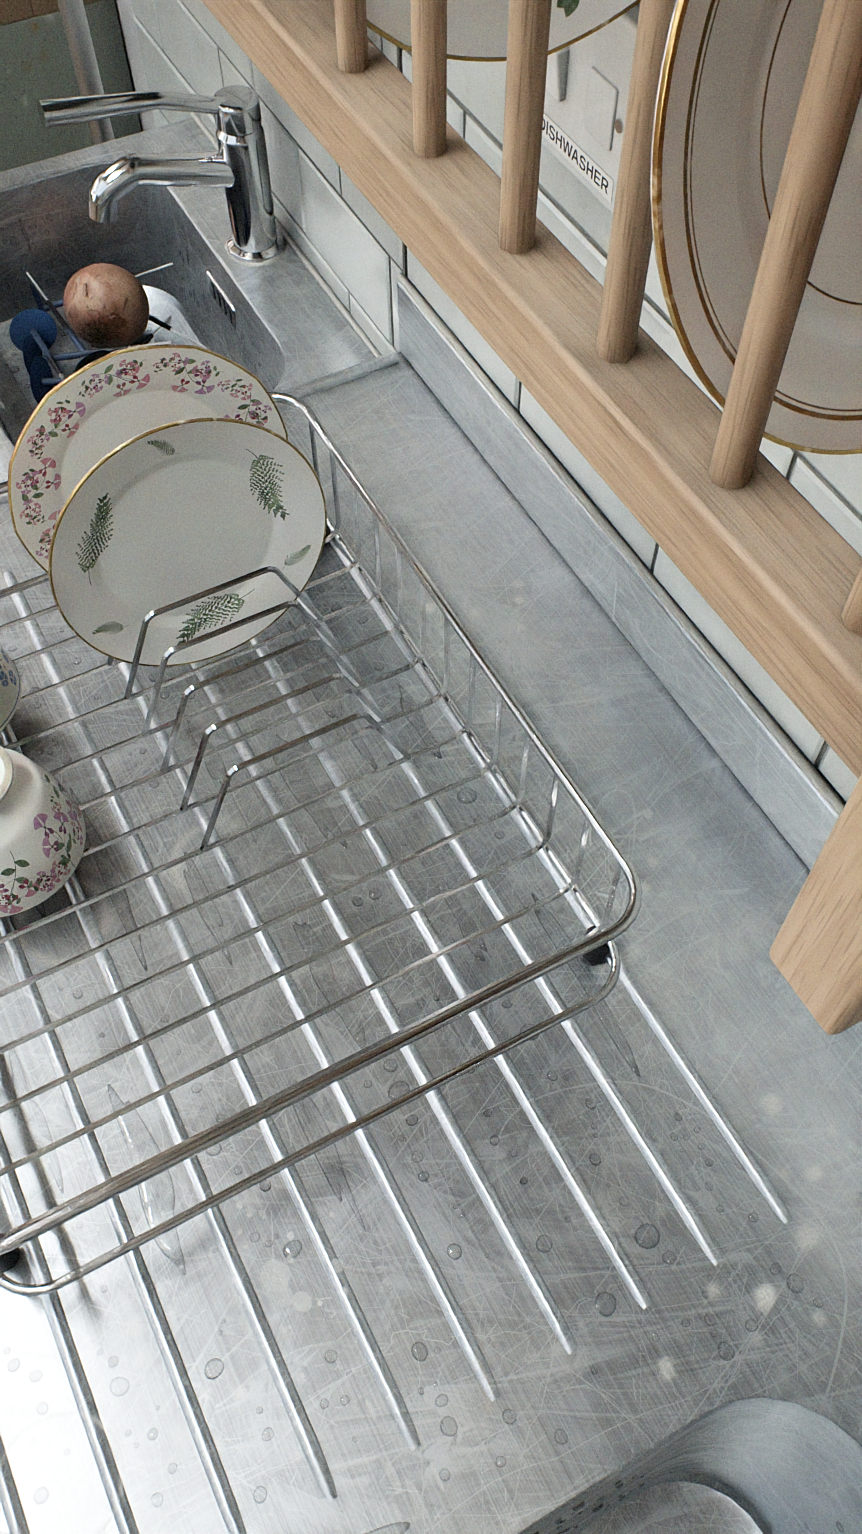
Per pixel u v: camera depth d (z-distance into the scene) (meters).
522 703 0.769
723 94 0.238
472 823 0.723
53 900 0.697
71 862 0.669
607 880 0.703
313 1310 0.584
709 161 0.244
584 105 0.589
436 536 0.842
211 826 0.666
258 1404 0.563
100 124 1.205
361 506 0.857
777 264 0.223
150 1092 0.639
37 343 1.151
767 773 0.702
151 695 0.772
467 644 0.660
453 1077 0.615
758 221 0.263
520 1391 0.566
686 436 0.276
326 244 1.005
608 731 0.757
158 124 1.305
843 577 0.254
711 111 0.238
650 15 0.227
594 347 0.292
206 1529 0.539
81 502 0.640
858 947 0.211
